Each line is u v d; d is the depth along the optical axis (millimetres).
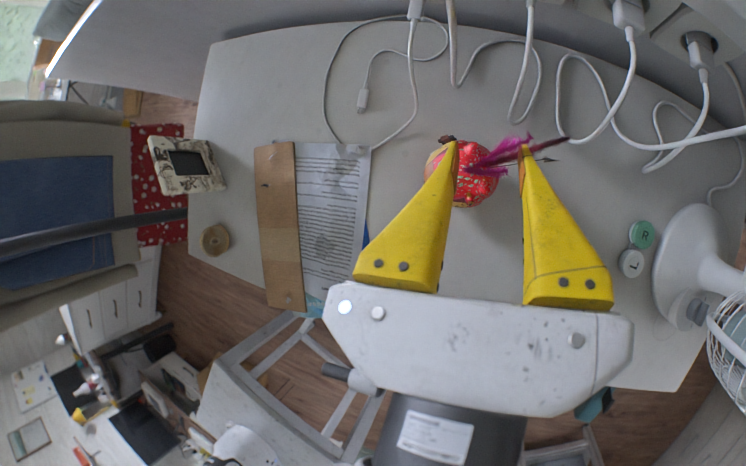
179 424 1313
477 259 293
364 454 1297
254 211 385
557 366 68
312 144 333
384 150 307
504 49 238
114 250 500
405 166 302
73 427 911
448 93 270
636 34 103
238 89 360
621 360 61
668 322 211
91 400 1154
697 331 188
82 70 408
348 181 327
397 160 304
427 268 111
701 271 156
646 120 192
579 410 470
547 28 215
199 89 790
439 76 269
